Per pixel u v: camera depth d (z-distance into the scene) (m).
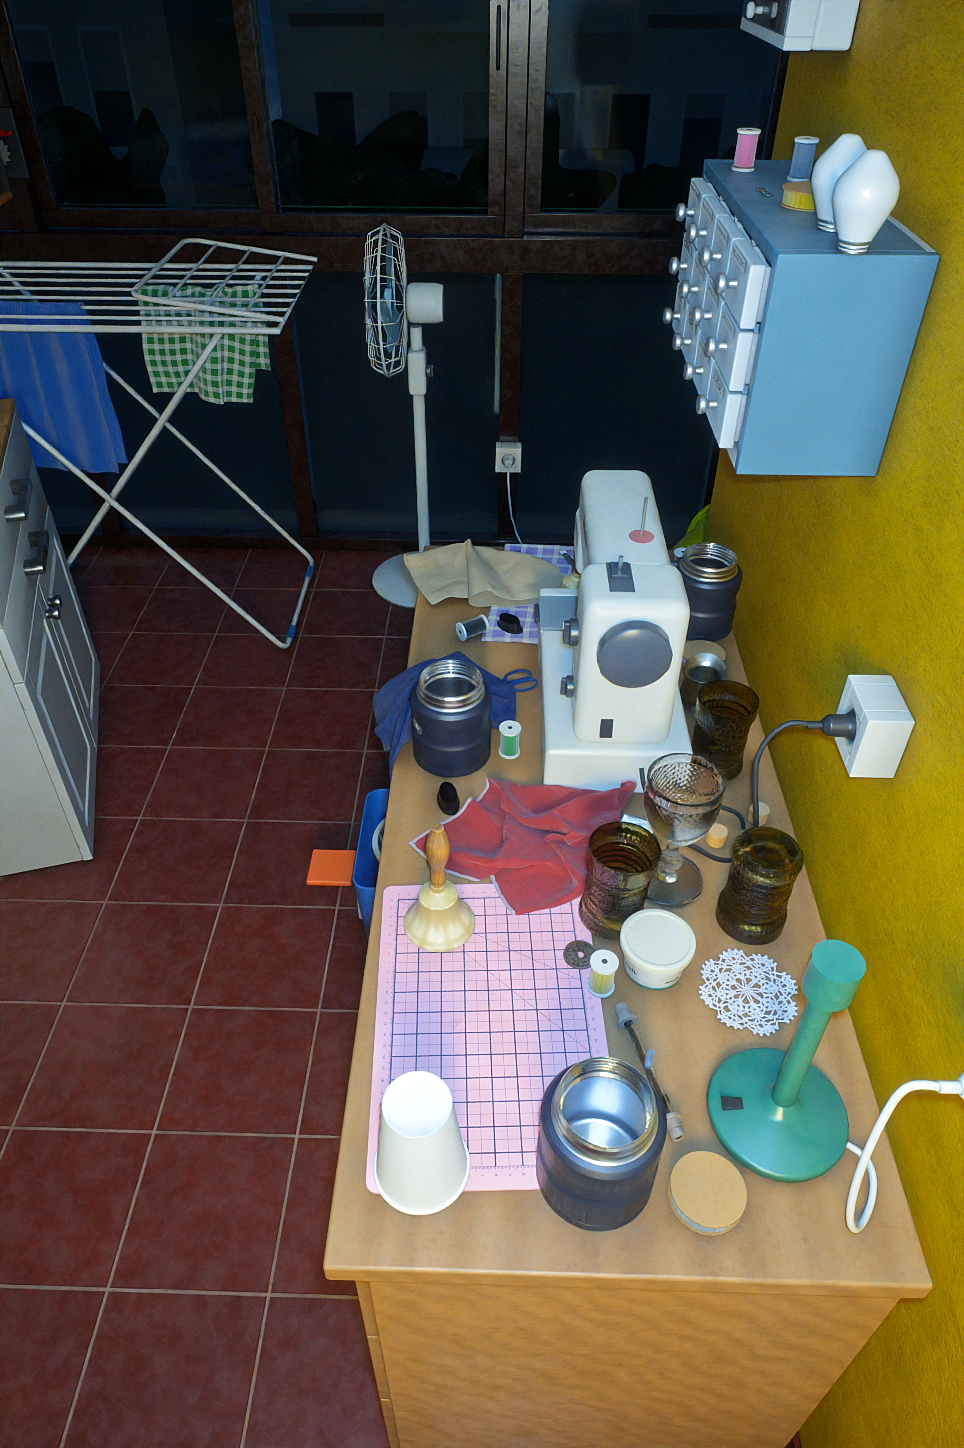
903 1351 0.980
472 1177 0.880
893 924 1.025
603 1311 0.896
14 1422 1.368
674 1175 0.866
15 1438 1.354
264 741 2.495
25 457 2.242
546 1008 1.016
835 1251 0.834
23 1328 1.459
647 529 1.222
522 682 1.449
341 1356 1.432
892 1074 1.020
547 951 1.072
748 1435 1.145
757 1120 0.901
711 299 1.158
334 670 2.730
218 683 2.682
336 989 1.920
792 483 1.411
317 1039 1.835
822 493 1.279
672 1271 0.822
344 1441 1.352
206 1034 1.842
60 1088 1.757
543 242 2.611
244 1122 1.708
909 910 0.986
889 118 1.079
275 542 3.232
